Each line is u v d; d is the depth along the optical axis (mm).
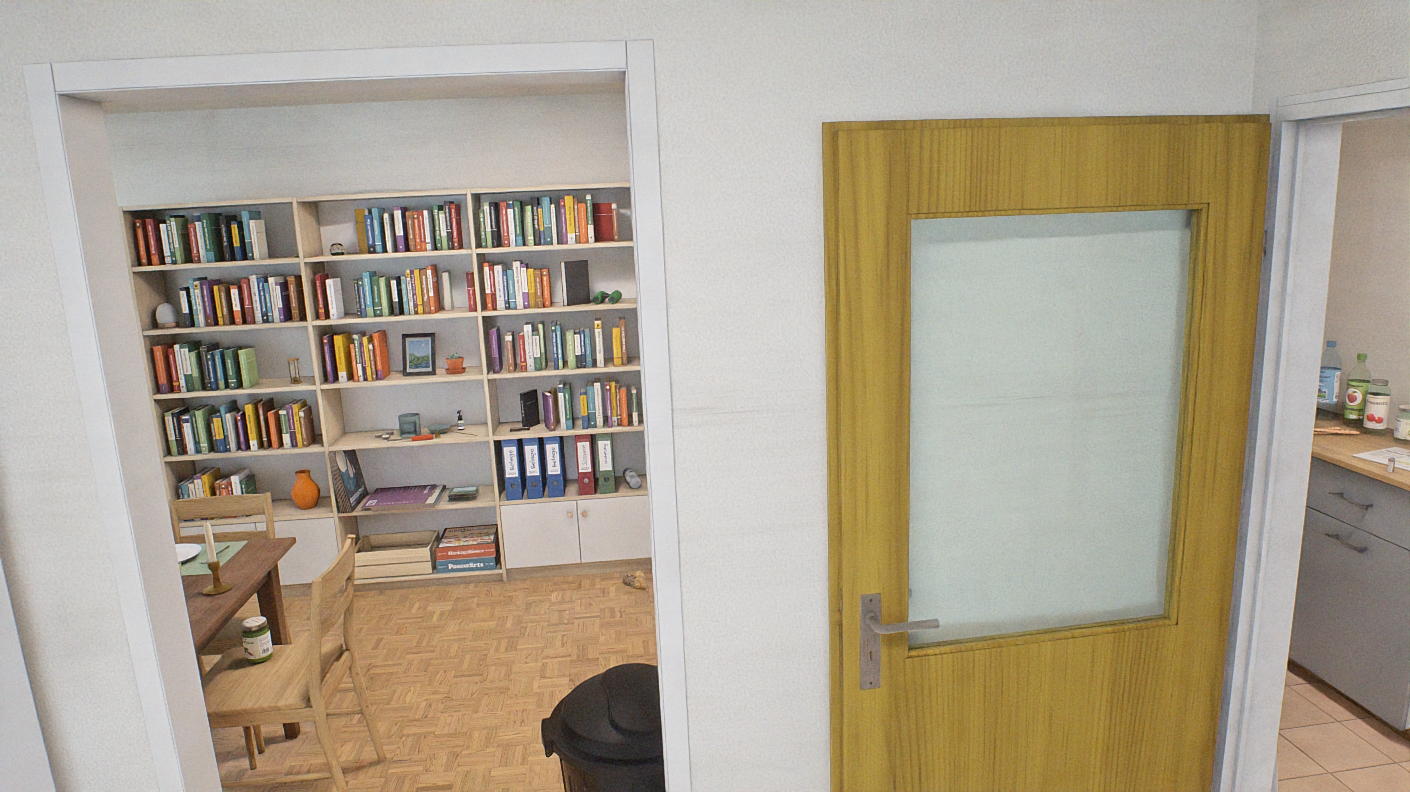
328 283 4191
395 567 4494
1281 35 1657
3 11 1475
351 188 4396
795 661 1890
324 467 4639
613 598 4329
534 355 4369
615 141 4491
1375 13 1442
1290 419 1796
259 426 4353
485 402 4663
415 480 4706
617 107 4459
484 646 3891
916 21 1649
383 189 4414
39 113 1504
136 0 1496
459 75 1570
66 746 1752
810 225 1705
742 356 1743
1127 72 1712
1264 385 1774
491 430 4391
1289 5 1630
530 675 3630
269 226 4366
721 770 1925
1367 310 3503
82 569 1684
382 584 4520
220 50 1528
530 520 4507
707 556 1819
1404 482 2796
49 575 1679
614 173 4523
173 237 4079
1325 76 1560
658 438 1745
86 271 1567
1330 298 3691
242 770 3043
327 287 4195
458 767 3030
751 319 1730
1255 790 1980
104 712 1747
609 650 3815
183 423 4248
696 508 1796
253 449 4309
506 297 4304
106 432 1626
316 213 4350
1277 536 1849
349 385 4273
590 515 4536
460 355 4600
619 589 4430
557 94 4389
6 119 1510
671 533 1788
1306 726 3029
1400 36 1398
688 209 1674
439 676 3647
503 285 4291
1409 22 1379
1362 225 3498
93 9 1491
